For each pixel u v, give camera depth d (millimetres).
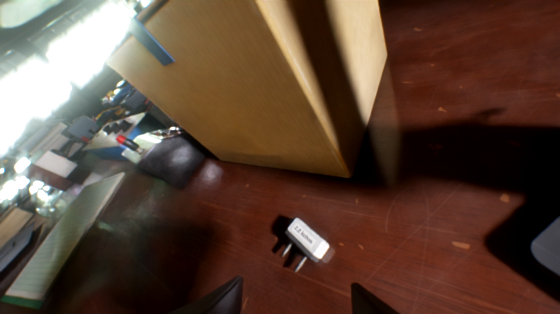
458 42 248
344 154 193
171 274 263
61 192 731
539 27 209
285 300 181
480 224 147
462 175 169
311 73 140
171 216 333
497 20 239
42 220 662
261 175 285
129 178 508
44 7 5138
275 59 125
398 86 255
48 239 524
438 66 243
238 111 193
